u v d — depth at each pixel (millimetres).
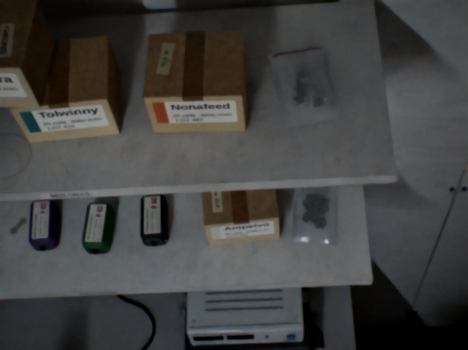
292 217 1287
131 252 1278
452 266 1929
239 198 1223
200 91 911
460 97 1287
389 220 1694
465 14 1106
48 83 933
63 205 1329
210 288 1249
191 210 1307
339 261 1245
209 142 969
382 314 2239
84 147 979
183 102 919
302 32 1040
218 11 1068
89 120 952
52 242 1266
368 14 1047
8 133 997
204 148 966
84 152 976
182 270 1257
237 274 1247
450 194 1590
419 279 2003
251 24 1053
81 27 1072
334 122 970
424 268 1938
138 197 1326
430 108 1314
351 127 965
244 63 955
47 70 935
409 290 2071
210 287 1245
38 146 985
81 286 1256
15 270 1278
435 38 1152
